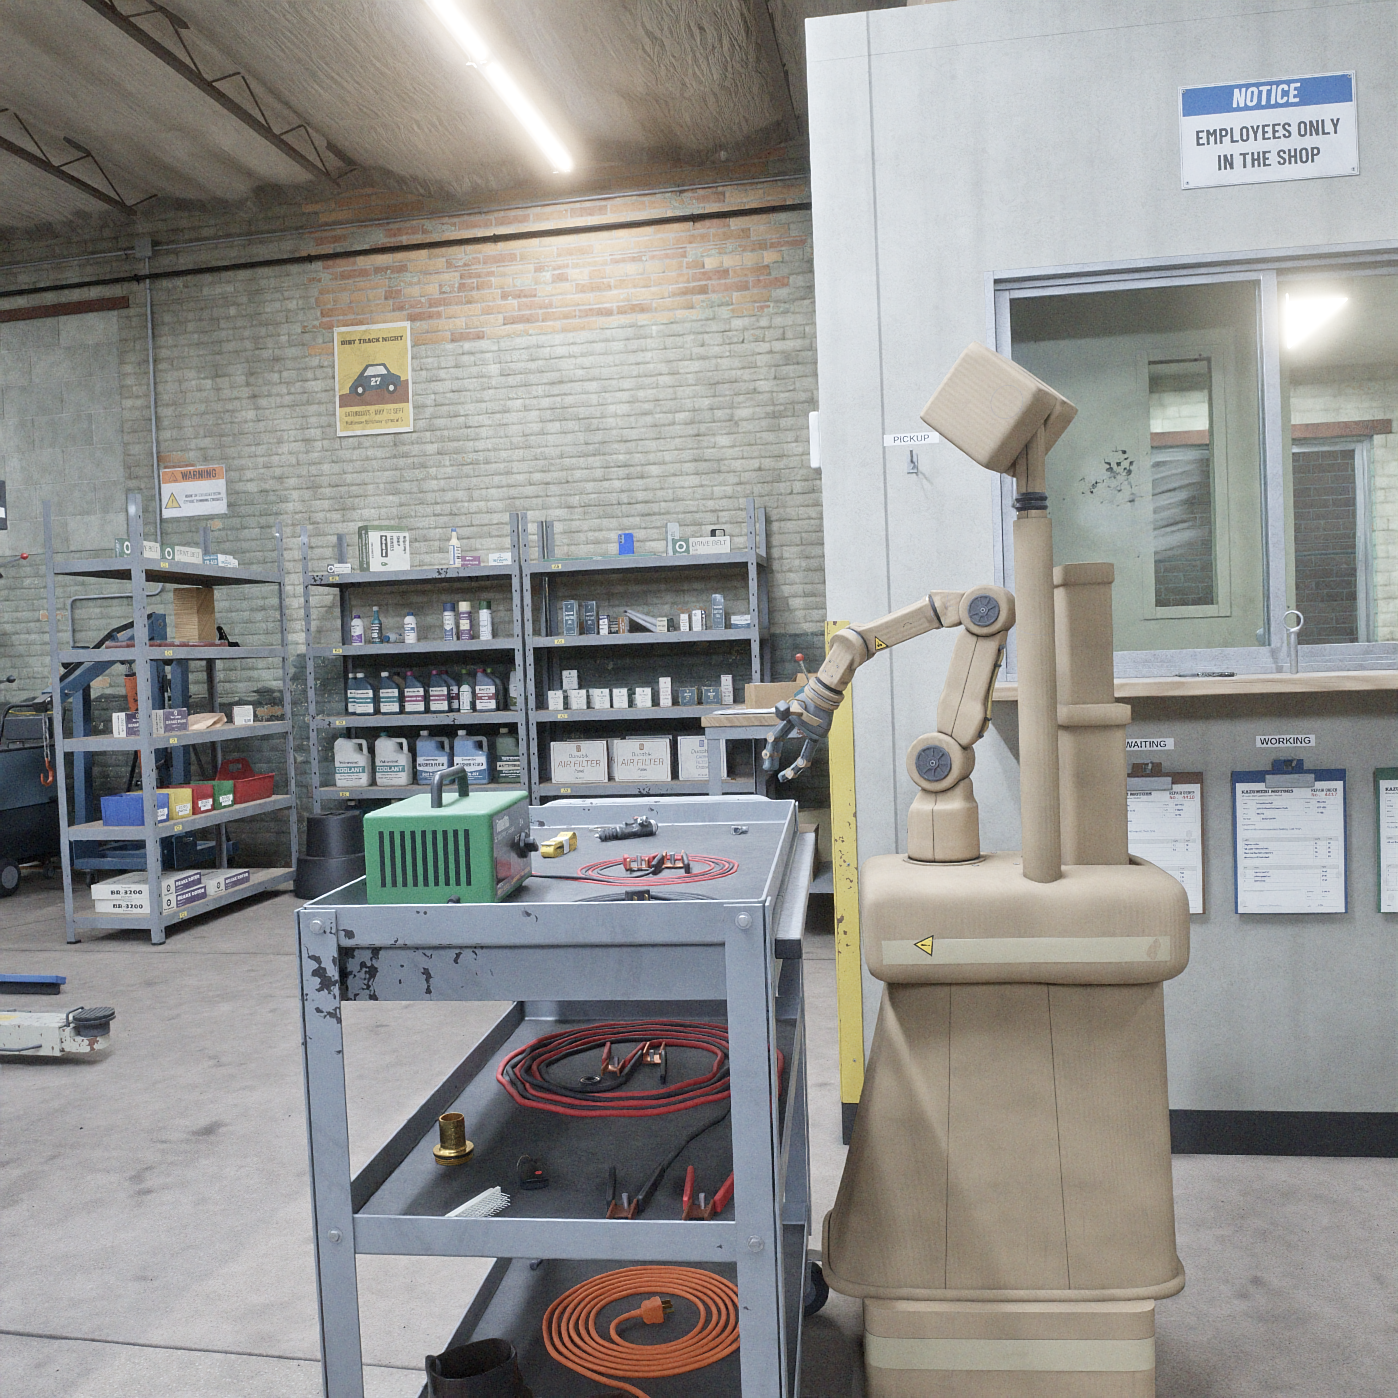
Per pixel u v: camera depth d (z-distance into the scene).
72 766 7.321
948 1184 1.714
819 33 2.723
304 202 6.893
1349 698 2.586
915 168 2.699
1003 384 1.581
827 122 2.728
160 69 5.330
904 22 2.689
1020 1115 1.705
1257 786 2.605
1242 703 2.625
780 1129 1.626
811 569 6.487
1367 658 2.603
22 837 6.666
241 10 4.745
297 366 6.956
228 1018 4.030
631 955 1.310
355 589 6.947
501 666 6.812
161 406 7.122
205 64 5.406
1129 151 2.618
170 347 7.094
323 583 6.488
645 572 6.629
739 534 6.548
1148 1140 1.707
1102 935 1.630
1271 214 2.572
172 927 5.526
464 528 6.817
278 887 6.470
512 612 6.788
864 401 2.740
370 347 6.863
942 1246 1.712
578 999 1.319
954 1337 1.675
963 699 1.779
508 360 6.733
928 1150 1.724
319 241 6.901
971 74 2.669
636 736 6.502
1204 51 2.581
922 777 1.795
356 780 6.614
